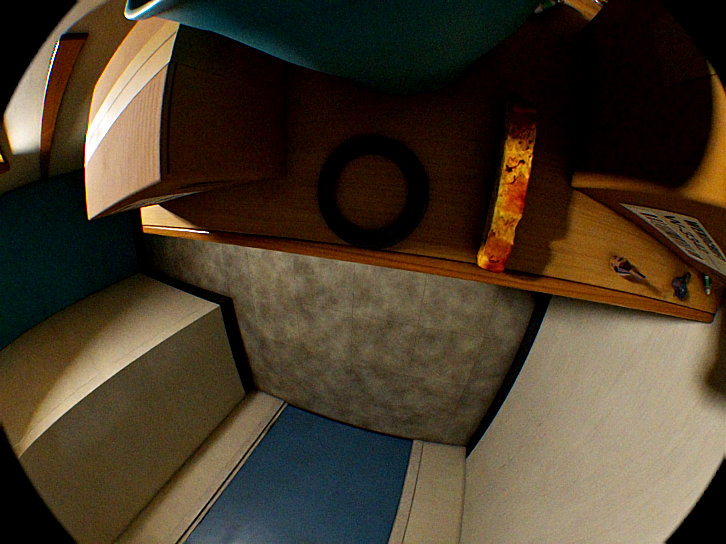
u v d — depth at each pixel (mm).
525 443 609
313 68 85
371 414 1326
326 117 169
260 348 1400
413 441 1312
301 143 182
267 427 1306
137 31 58
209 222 239
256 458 1071
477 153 150
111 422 486
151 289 1289
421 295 988
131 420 600
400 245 189
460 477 1028
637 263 128
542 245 156
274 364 1413
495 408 998
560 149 128
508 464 653
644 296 134
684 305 108
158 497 562
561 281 160
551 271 160
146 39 60
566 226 146
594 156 100
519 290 862
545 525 271
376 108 158
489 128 141
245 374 1500
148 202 179
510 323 915
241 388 1464
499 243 144
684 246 68
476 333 974
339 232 192
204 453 982
